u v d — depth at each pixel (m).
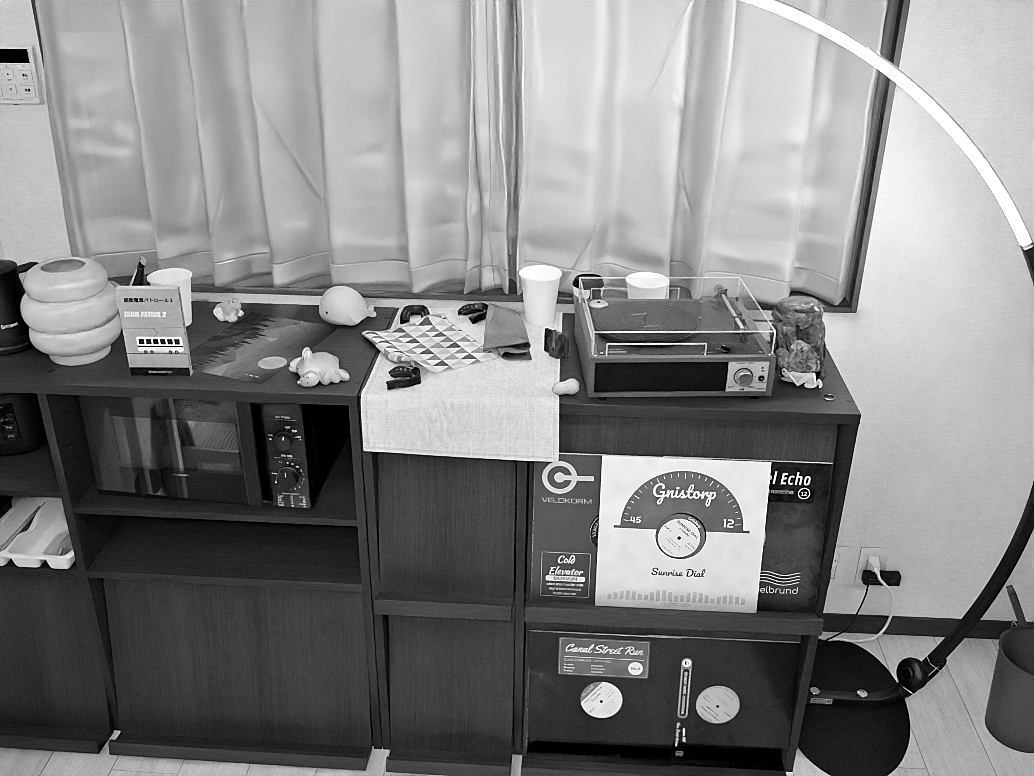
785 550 1.917
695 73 2.044
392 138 2.113
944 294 2.162
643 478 1.884
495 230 2.130
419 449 1.850
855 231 2.138
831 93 2.026
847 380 2.269
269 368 1.915
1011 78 1.954
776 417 1.784
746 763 2.146
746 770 2.146
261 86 2.029
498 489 1.923
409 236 2.137
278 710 2.187
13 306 1.945
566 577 1.957
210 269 2.283
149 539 2.148
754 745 2.132
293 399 1.831
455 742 2.182
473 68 1.992
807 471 1.869
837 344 2.231
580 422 1.873
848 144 2.027
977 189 2.056
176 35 2.056
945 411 2.288
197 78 2.024
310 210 2.196
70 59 2.050
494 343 1.972
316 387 1.846
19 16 2.024
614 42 1.994
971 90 1.969
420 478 1.926
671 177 2.046
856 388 2.276
